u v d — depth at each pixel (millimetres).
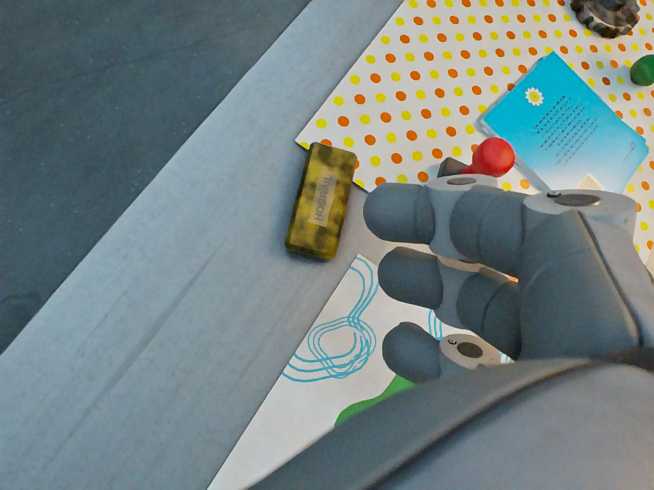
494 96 447
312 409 339
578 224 91
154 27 1314
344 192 369
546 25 487
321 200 363
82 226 1137
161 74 1283
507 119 433
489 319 145
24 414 299
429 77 435
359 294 369
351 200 389
